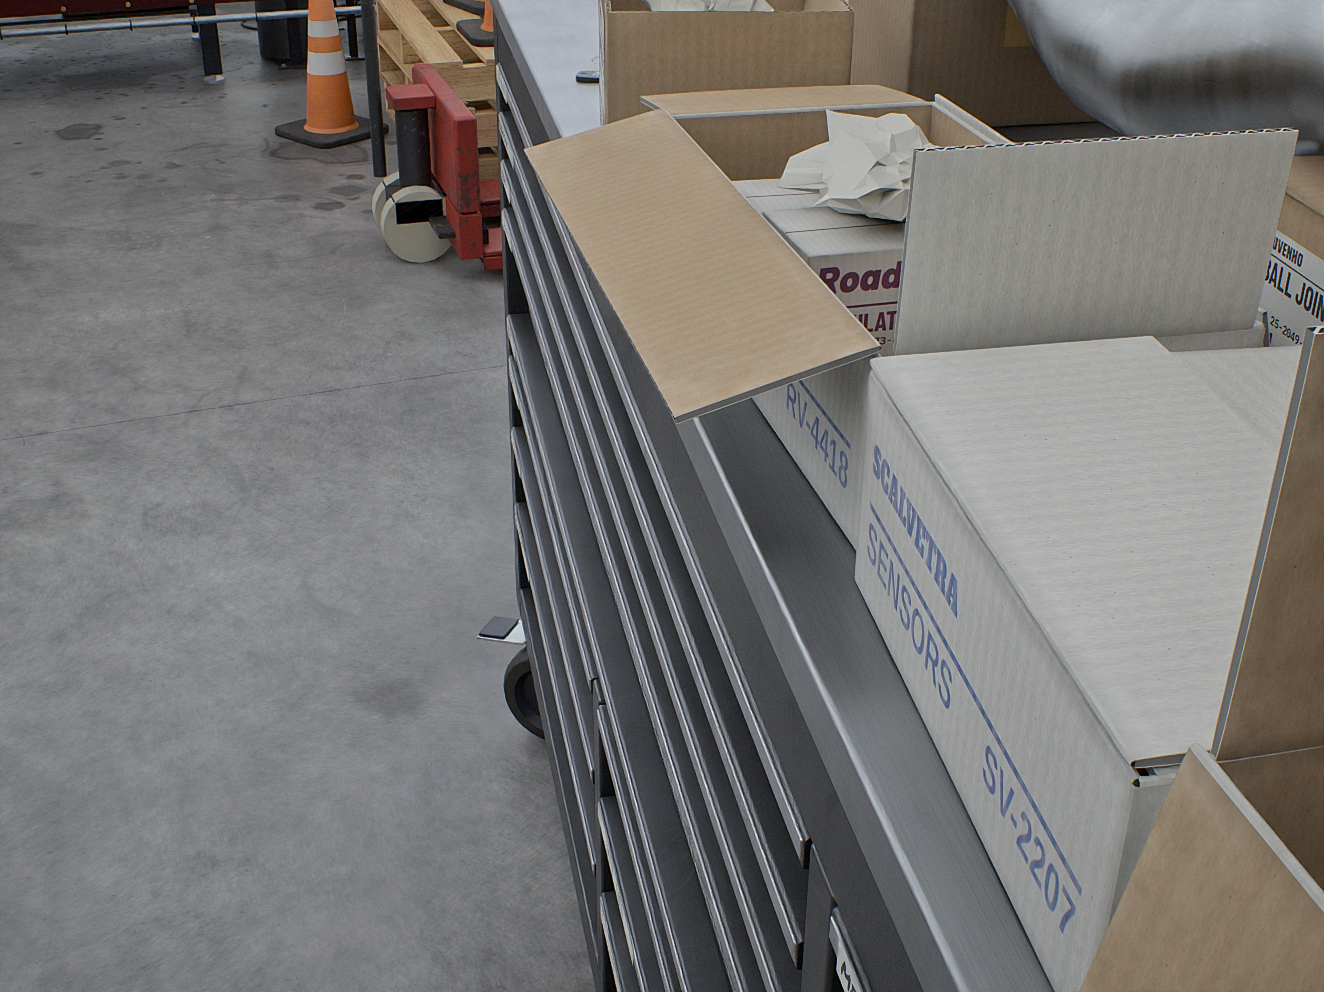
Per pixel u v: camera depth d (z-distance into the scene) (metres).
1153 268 0.622
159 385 3.268
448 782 2.151
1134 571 0.461
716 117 0.927
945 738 0.535
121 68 5.643
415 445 3.036
